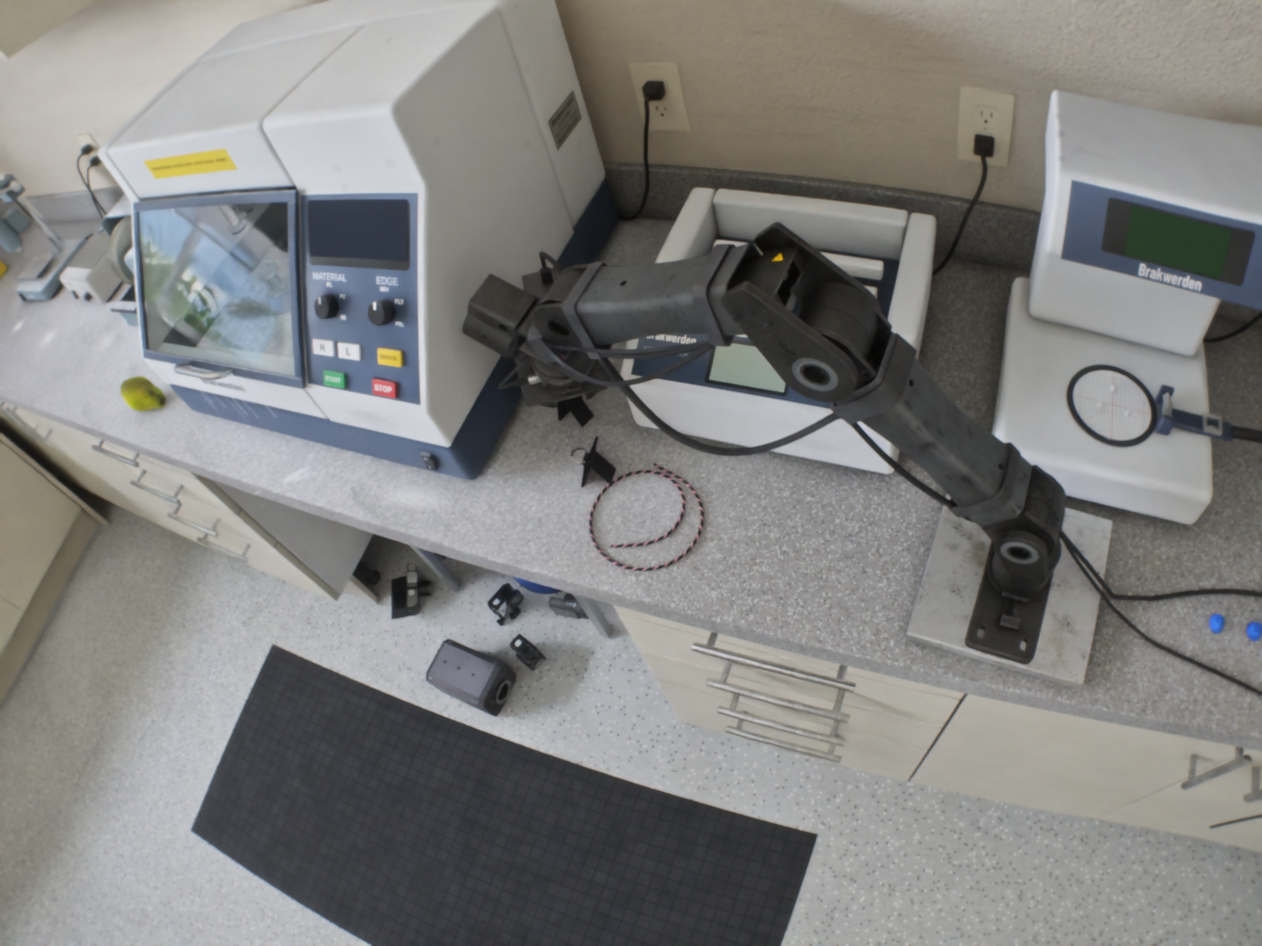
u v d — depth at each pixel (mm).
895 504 850
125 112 1373
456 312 845
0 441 1913
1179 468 712
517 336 768
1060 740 906
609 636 1810
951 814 1439
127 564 2272
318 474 1050
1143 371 785
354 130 703
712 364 855
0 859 1757
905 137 915
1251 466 764
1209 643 675
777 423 852
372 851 1619
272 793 1737
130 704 1971
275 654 1962
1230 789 867
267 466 1081
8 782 1896
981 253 1003
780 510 877
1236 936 1151
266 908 1578
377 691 1852
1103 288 761
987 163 889
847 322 571
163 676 2002
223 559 2189
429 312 801
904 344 601
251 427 1135
